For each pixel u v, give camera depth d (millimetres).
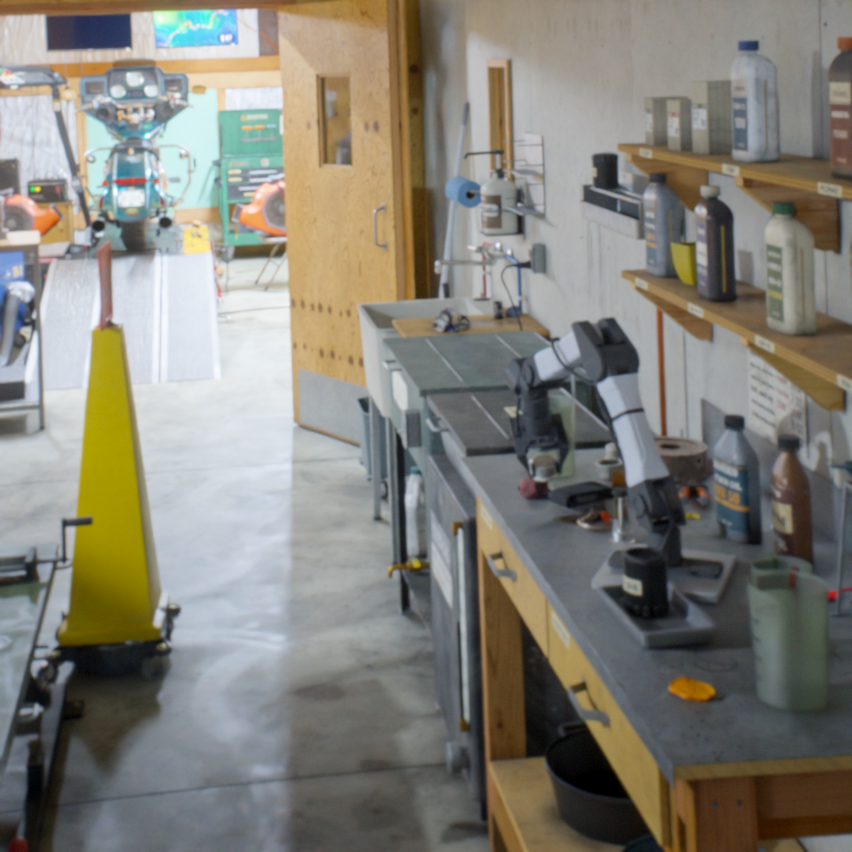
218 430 7680
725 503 3003
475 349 4892
